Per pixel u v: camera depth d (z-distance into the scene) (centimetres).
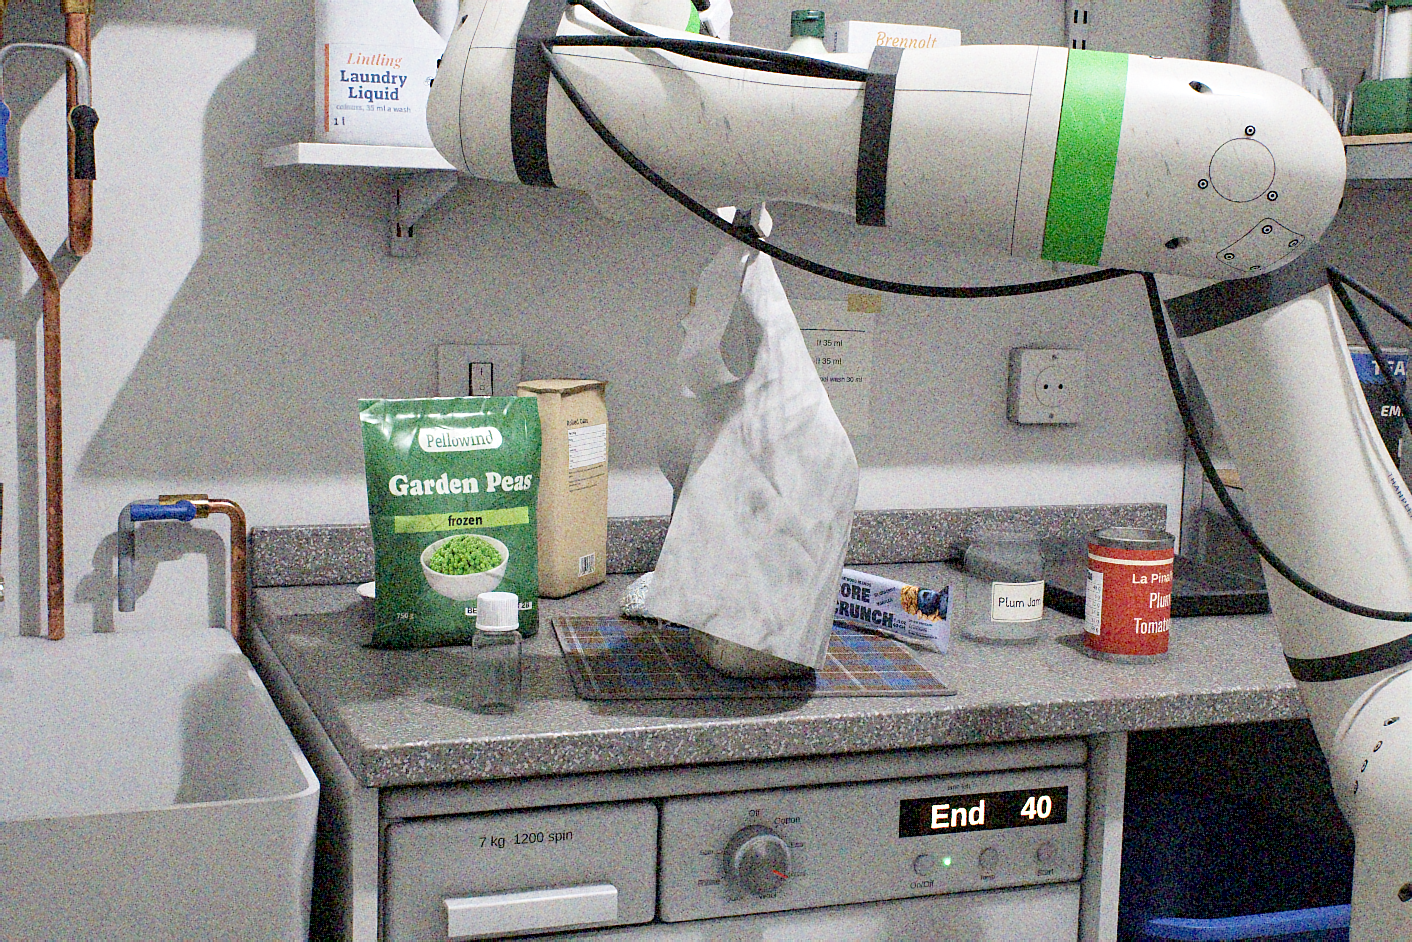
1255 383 127.2
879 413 215.1
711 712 147.5
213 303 188.6
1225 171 106.8
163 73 184.3
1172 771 224.7
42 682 175.8
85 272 184.1
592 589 195.8
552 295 200.3
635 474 206.0
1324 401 126.7
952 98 109.6
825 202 114.9
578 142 114.1
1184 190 107.4
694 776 150.0
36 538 185.6
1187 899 206.3
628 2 122.1
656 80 112.8
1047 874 162.0
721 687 153.9
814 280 210.3
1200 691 159.7
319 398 193.3
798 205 208.6
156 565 189.9
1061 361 219.0
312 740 156.6
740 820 151.5
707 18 138.0
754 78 112.8
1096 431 225.1
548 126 114.0
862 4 208.2
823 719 147.8
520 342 199.7
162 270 186.5
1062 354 218.9
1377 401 211.7
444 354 195.9
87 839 131.8
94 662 177.3
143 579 189.6
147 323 186.7
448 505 165.3
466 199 195.9
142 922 134.2
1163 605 168.9
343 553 194.3
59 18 180.5
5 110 162.6
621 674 157.4
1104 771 161.4
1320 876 191.3
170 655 179.6
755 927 153.9
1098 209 108.9
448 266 196.1
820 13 187.5
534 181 117.8
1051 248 112.0
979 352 218.5
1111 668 166.7
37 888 131.2
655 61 113.2
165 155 185.3
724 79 112.8
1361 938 114.8
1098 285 222.7
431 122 116.4
